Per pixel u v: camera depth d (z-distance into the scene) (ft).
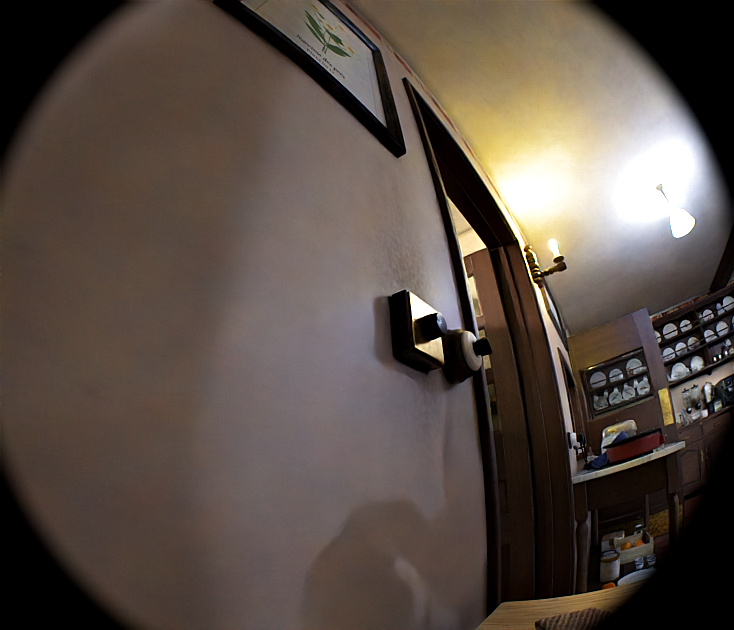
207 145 0.781
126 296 0.524
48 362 0.373
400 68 3.567
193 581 0.419
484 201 4.868
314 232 1.034
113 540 0.351
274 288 0.832
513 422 4.485
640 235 7.261
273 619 0.487
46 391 0.357
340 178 1.278
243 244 0.794
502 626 0.765
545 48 3.580
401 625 0.726
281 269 0.872
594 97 4.154
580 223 7.137
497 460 4.413
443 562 0.993
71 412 0.383
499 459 4.400
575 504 3.759
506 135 5.251
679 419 8.850
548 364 4.581
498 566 1.223
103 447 0.408
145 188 0.605
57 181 0.432
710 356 8.520
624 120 4.384
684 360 9.887
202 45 0.858
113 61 0.557
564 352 7.818
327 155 1.262
